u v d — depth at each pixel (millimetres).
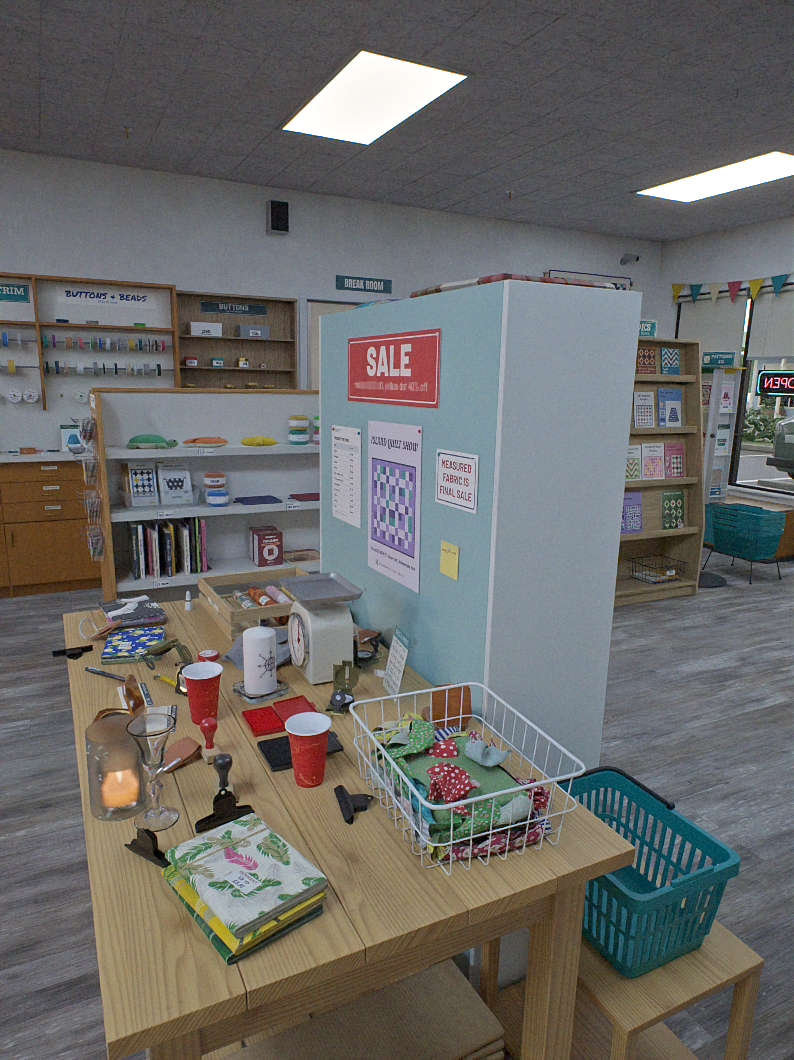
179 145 4368
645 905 1187
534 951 1154
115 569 3468
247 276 5346
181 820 1113
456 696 1399
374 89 3434
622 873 1537
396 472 1754
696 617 4482
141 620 1931
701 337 6818
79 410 4825
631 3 2623
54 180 4671
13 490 4442
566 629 1525
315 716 1243
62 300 4645
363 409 1911
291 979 833
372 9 2705
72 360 4744
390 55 3057
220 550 3696
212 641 1860
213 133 4136
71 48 3083
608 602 1565
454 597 1553
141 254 4993
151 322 4914
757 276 6167
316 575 1728
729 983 1281
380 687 1606
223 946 851
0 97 3659
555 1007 1142
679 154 4337
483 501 1418
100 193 4804
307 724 1243
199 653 1745
